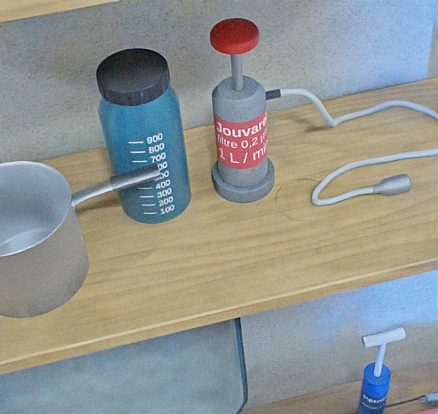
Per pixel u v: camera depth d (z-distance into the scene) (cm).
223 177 88.8
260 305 80.0
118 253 85.4
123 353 126.9
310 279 80.9
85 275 82.6
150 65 76.5
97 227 88.4
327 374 155.8
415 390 147.9
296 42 93.5
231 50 74.6
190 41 89.8
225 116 80.9
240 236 85.8
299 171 92.3
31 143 95.2
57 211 85.2
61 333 78.5
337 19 92.4
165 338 126.9
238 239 85.5
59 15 83.4
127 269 83.7
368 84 101.2
